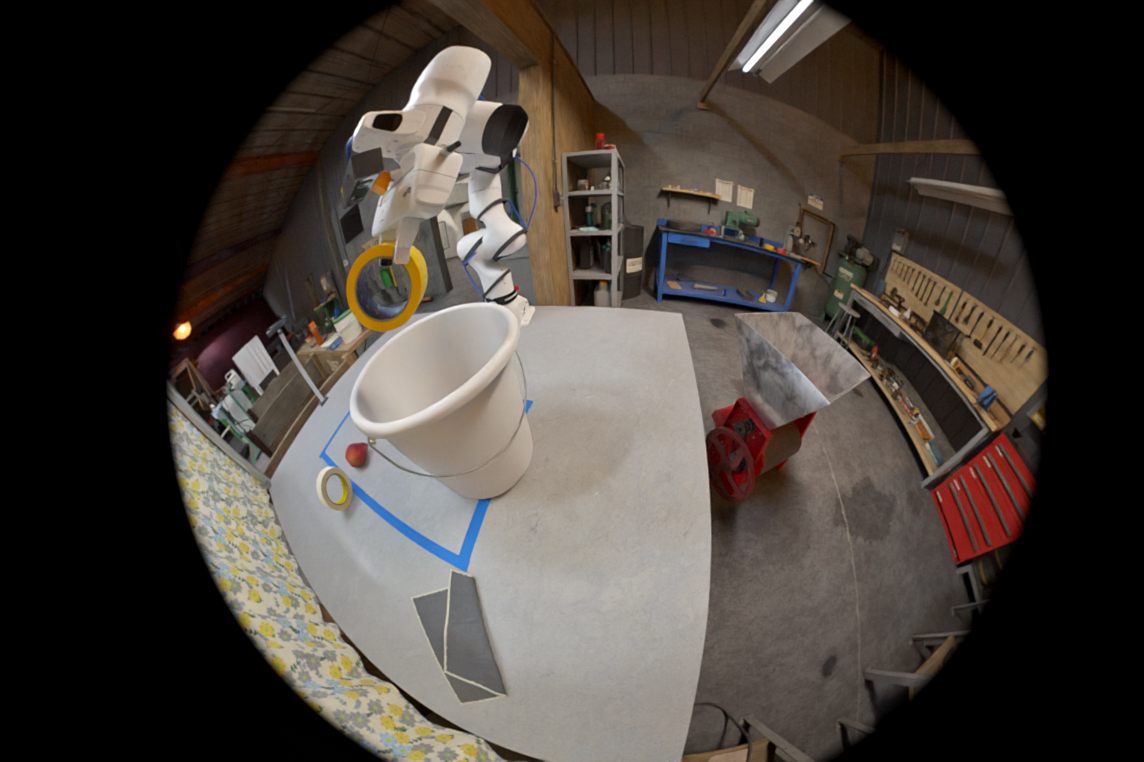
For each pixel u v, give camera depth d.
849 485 0.916
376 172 0.074
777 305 2.535
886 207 0.938
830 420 1.341
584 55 0.825
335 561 0.176
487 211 0.547
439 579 0.250
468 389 0.217
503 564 0.298
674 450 0.472
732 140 1.505
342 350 0.873
